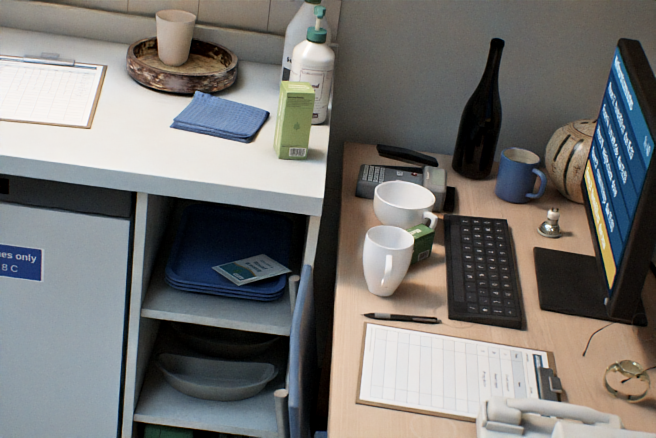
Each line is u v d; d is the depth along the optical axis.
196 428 2.237
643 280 1.819
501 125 2.559
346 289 1.997
